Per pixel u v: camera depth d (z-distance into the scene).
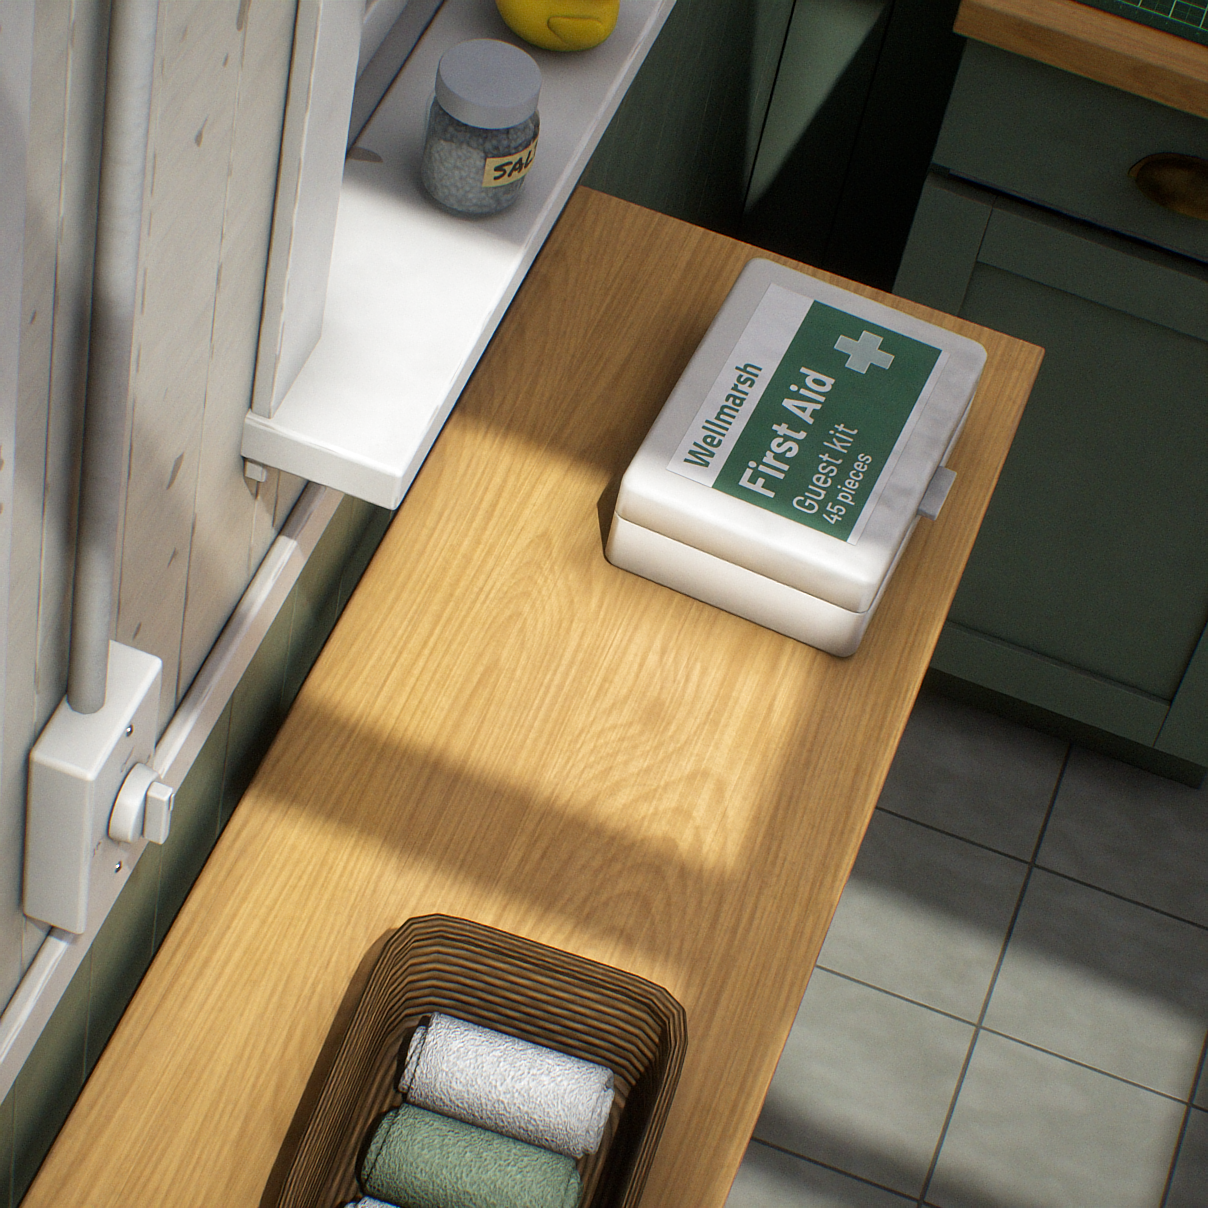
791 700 2.110
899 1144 2.996
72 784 1.546
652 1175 1.870
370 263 1.820
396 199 1.856
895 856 3.207
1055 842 3.248
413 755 2.035
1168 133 2.727
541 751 2.053
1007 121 2.770
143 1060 1.866
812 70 3.433
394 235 1.837
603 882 1.996
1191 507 3.002
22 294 1.301
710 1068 1.922
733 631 2.140
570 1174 1.803
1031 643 3.181
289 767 2.014
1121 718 3.200
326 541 2.050
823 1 3.370
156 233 1.454
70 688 1.553
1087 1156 3.019
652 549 2.133
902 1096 3.030
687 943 1.977
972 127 2.786
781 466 2.133
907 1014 3.090
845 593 2.095
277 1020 1.897
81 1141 1.827
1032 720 3.328
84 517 1.465
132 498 1.572
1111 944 3.179
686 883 2.005
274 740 2.026
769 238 3.603
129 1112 1.843
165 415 1.577
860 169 3.500
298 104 1.581
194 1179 1.823
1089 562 3.087
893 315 2.241
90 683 1.545
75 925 1.623
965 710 3.340
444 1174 1.793
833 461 2.144
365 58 1.907
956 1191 2.973
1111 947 3.177
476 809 2.016
